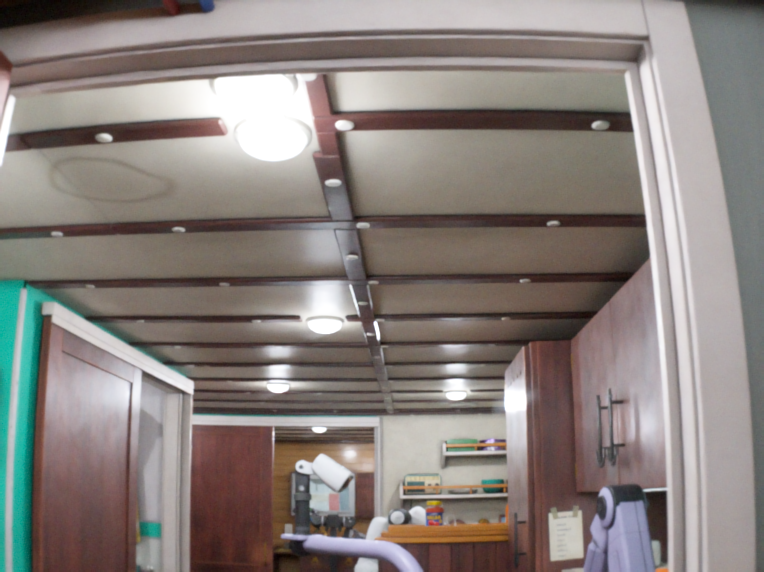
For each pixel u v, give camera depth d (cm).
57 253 175.6
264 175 134.6
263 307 227.7
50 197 141.2
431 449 494.3
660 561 226.2
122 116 111.1
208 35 76.0
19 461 188.1
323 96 105.6
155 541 329.8
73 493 213.9
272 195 143.7
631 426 172.5
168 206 148.0
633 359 172.2
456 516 481.1
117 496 250.3
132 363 269.3
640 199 144.9
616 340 187.7
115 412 254.3
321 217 155.0
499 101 109.1
